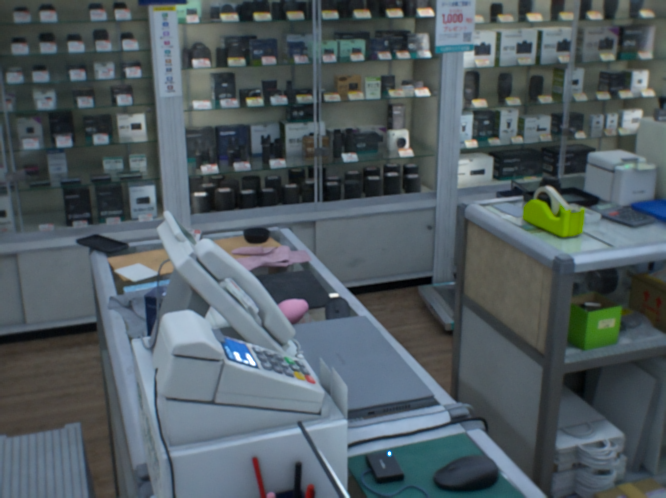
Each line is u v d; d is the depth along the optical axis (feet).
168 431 3.446
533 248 7.733
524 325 8.107
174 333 3.407
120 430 6.591
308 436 3.227
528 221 8.289
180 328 3.448
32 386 11.274
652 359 8.697
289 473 3.627
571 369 7.759
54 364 11.880
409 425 4.778
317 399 3.627
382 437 4.591
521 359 8.241
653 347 8.024
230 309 3.873
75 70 11.766
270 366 3.588
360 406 4.791
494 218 8.459
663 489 8.235
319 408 3.647
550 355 7.657
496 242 8.446
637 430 8.820
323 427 3.610
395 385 5.022
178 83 12.035
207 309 3.923
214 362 3.402
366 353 5.427
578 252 7.479
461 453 4.460
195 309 3.902
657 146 9.007
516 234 8.038
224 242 7.760
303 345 5.541
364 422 4.765
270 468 3.585
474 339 9.159
